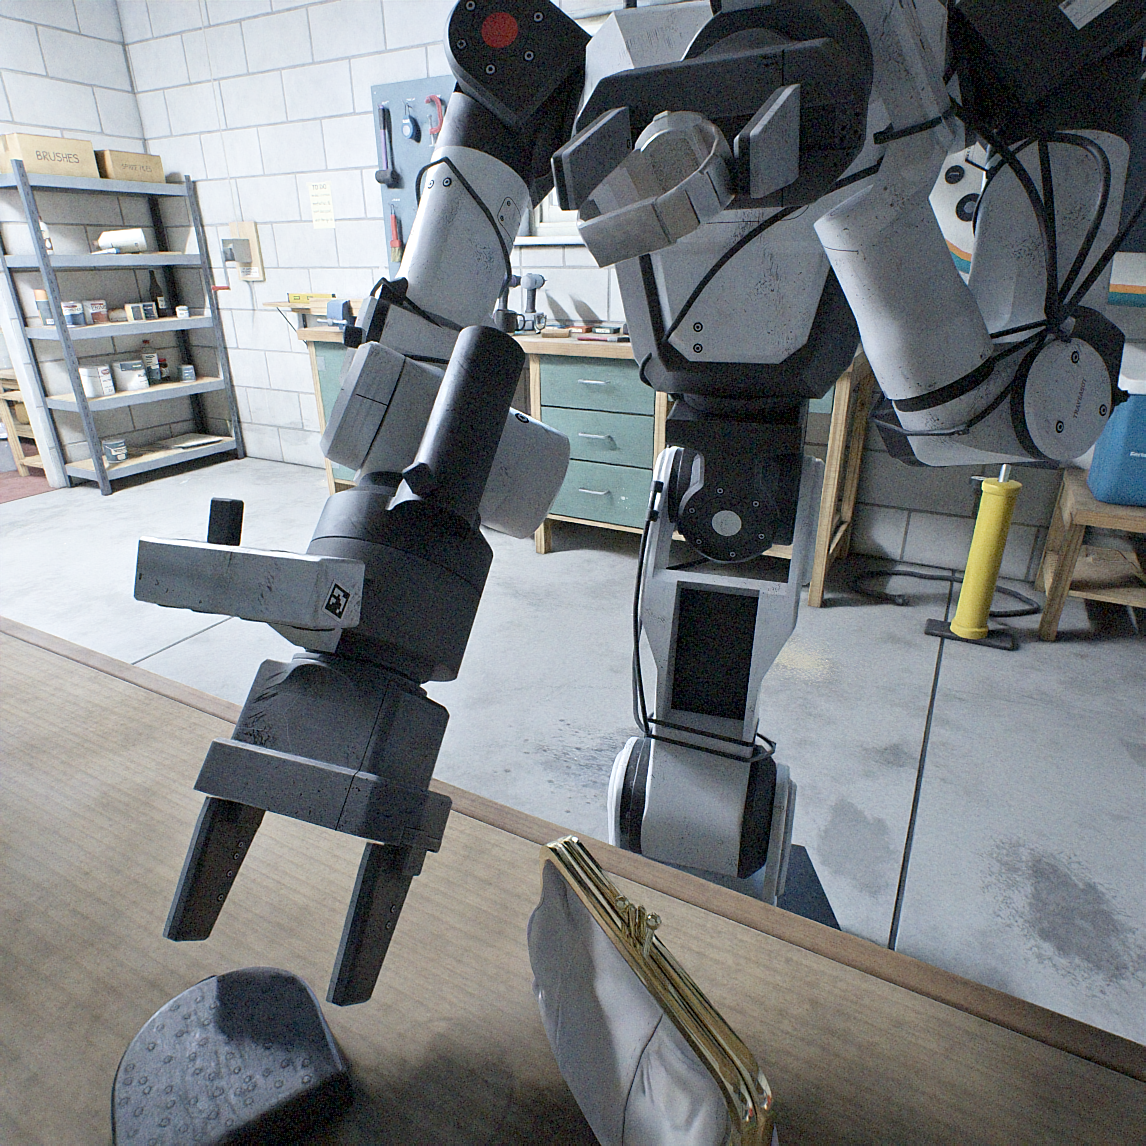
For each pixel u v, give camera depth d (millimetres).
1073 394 475
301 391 4341
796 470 749
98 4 3886
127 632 2540
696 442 721
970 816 1676
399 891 313
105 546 3305
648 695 2150
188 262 4180
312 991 322
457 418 331
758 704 803
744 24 345
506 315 2904
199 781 326
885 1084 305
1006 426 489
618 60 548
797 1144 284
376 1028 329
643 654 2370
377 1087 305
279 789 312
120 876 411
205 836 328
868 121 511
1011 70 502
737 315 618
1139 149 2139
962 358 473
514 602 2735
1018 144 518
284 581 259
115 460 4147
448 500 319
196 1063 293
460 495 322
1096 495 2299
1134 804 1708
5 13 3549
